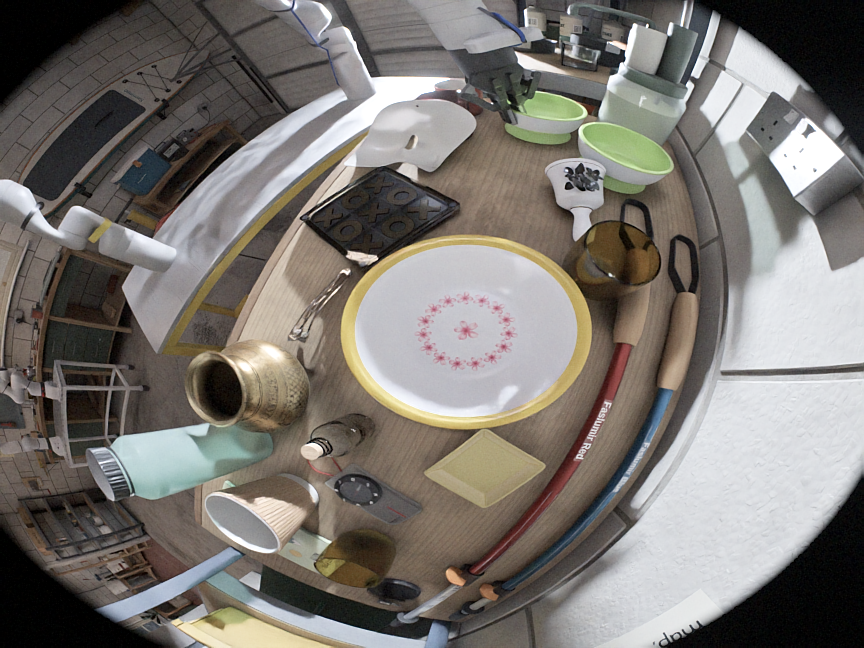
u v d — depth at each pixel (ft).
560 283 0.733
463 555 0.665
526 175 1.011
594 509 0.578
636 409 0.718
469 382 0.828
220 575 0.509
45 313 2.531
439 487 0.782
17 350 2.179
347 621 0.626
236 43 2.505
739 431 0.338
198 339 4.601
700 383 0.619
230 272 4.810
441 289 0.929
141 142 3.835
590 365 0.796
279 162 1.768
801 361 0.206
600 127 0.794
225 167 1.977
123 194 4.445
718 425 0.437
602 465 0.688
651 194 0.878
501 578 0.579
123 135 2.832
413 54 3.546
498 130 1.115
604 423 0.733
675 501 0.388
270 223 4.913
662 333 0.759
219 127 4.843
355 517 0.792
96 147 2.381
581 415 0.760
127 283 1.897
